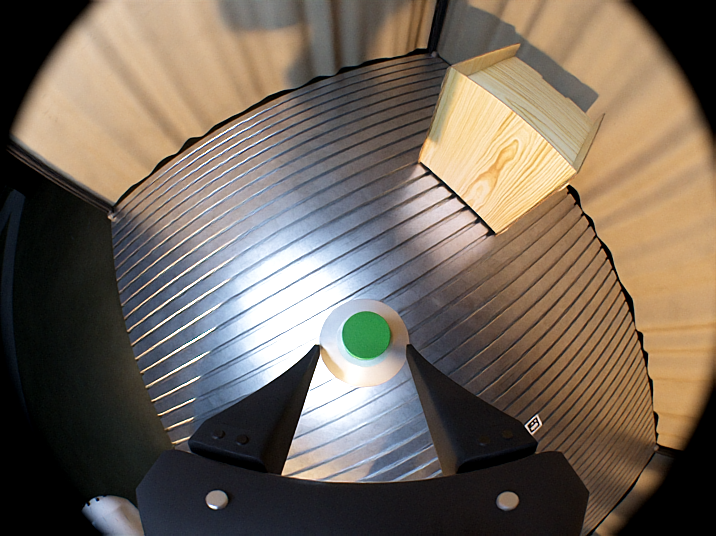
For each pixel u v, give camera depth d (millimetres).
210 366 445
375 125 604
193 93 469
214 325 467
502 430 62
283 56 518
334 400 435
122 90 313
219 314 473
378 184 547
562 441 386
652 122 228
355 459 401
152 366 441
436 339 470
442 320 473
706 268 189
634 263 423
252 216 528
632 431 358
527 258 505
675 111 159
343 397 436
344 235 529
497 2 374
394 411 428
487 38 494
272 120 603
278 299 483
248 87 558
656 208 302
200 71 427
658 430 323
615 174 399
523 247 513
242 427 66
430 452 403
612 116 317
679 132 171
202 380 436
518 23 378
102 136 358
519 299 482
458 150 431
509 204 417
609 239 493
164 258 516
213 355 451
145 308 471
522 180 352
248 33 408
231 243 522
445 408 81
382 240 514
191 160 576
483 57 323
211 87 489
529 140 288
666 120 193
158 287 485
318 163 575
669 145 209
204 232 520
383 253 508
